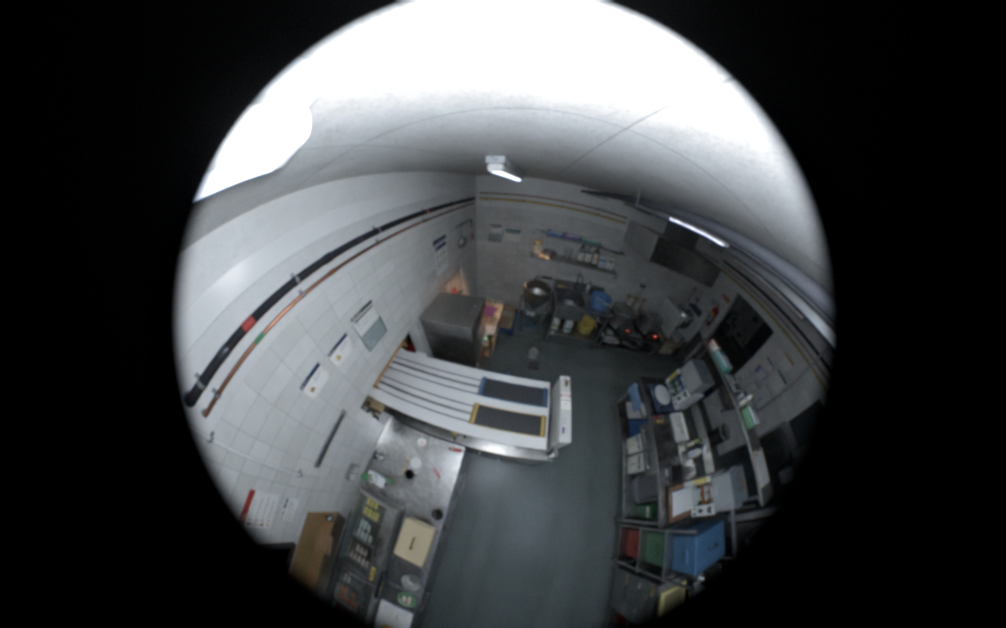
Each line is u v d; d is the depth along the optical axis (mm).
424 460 1088
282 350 403
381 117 138
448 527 972
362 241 769
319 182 371
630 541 674
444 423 1206
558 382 1396
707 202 275
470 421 1200
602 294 2803
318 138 102
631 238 2148
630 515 945
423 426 1337
